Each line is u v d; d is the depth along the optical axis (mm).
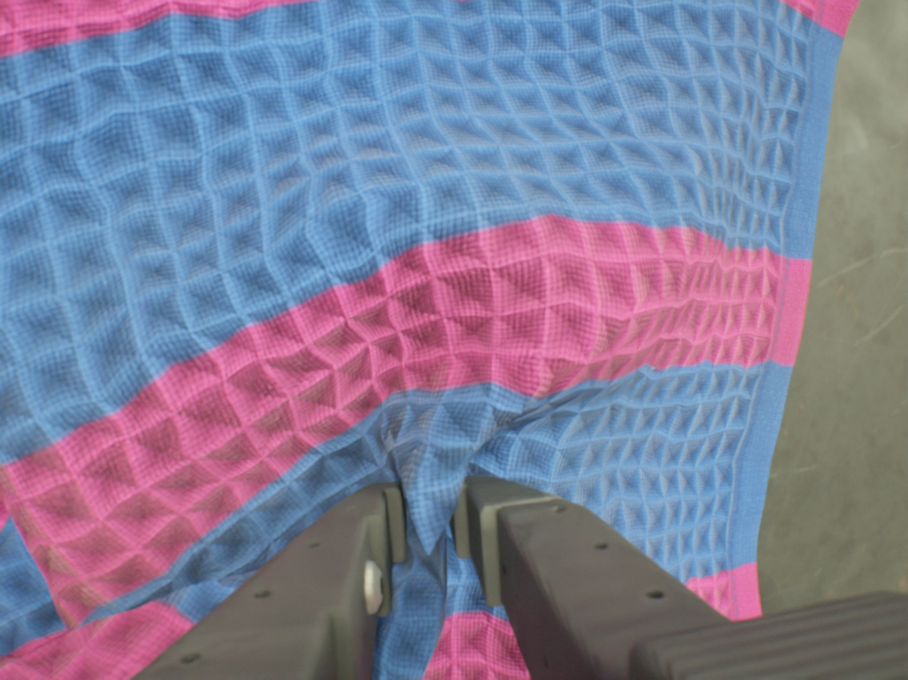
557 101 98
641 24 104
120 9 78
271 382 79
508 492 81
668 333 100
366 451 94
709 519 132
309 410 85
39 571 88
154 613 81
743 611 137
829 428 148
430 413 82
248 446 83
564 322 79
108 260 78
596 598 55
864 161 141
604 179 89
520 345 79
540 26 102
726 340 122
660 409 115
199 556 87
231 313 76
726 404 129
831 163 138
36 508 76
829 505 152
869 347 149
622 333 85
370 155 82
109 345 75
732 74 108
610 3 104
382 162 81
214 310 76
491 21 100
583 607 54
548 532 68
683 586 56
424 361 86
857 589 158
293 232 76
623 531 110
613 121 97
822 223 140
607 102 99
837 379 147
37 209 77
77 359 75
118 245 79
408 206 76
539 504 76
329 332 80
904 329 151
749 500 138
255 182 83
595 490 105
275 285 76
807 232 134
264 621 55
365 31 91
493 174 82
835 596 156
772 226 128
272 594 60
